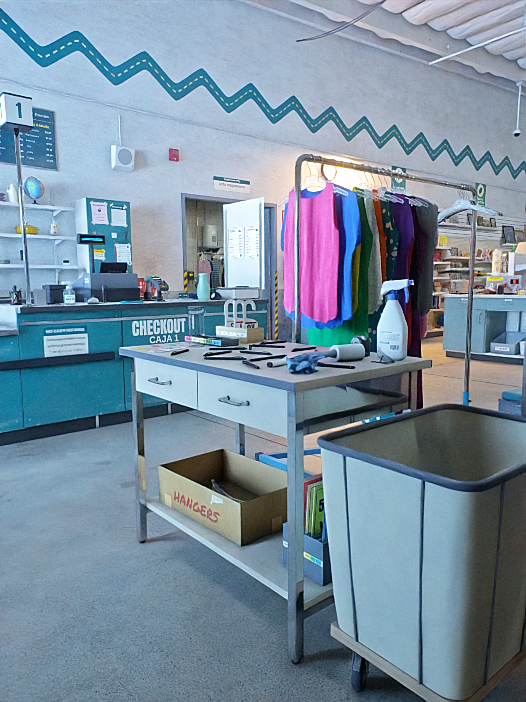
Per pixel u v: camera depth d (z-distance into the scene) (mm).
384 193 2648
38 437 3690
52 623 1696
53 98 5779
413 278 2729
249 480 2264
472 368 6487
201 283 4462
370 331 2798
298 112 7971
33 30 5601
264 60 7491
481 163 11286
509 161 12001
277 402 1457
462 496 1061
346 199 2387
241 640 1603
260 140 7576
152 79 6469
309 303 2530
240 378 1516
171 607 1767
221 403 1663
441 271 10406
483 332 6990
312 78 8084
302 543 1464
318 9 7254
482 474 1663
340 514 1319
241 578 1932
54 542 2218
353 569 1314
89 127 6045
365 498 1248
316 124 8223
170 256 6840
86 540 2230
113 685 1435
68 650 1572
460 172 10831
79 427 3866
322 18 7976
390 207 2644
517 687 1424
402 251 2658
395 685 1427
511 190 12190
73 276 6083
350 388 1540
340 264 2445
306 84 8020
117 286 4230
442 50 8979
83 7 5895
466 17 8381
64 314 3691
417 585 1169
